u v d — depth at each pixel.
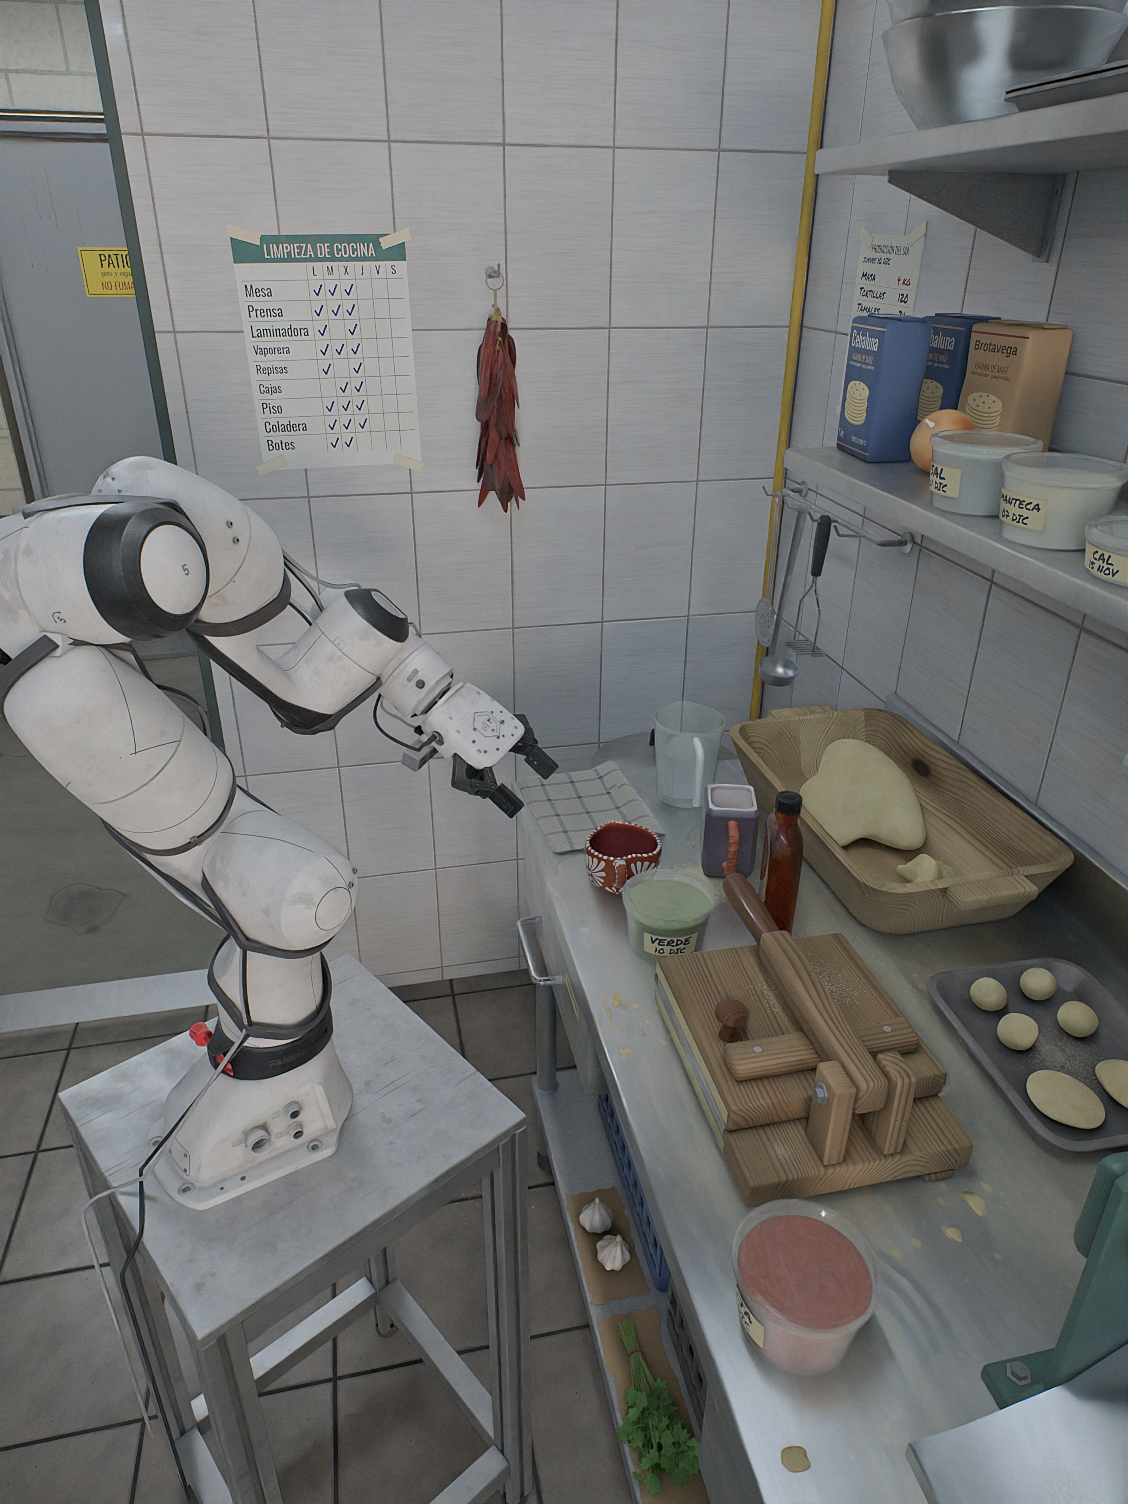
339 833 2.275
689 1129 1.010
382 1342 1.697
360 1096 1.148
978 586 1.499
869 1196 0.940
